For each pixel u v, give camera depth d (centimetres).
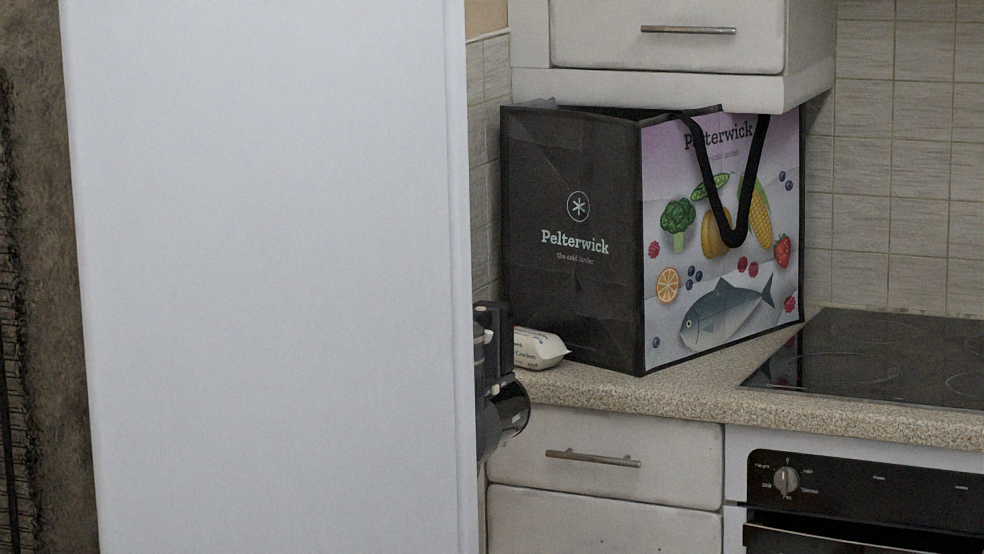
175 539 135.3
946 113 323.3
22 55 121.5
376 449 162.6
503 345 281.2
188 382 135.3
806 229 338.0
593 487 302.0
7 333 127.1
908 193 329.0
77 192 122.3
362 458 160.4
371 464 162.0
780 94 302.1
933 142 325.3
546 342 302.5
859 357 304.8
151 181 129.2
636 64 310.9
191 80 132.7
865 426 279.1
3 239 125.4
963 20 318.7
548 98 318.6
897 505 282.0
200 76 133.7
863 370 297.8
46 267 124.5
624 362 301.0
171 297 132.5
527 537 309.0
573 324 307.2
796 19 305.2
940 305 331.1
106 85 123.8
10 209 124.7
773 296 322.1
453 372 177.2
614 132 295.8
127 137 126.3
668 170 297.7
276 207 144.5
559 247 308.4
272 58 142.3
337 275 154.0
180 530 135.8
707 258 307.5
